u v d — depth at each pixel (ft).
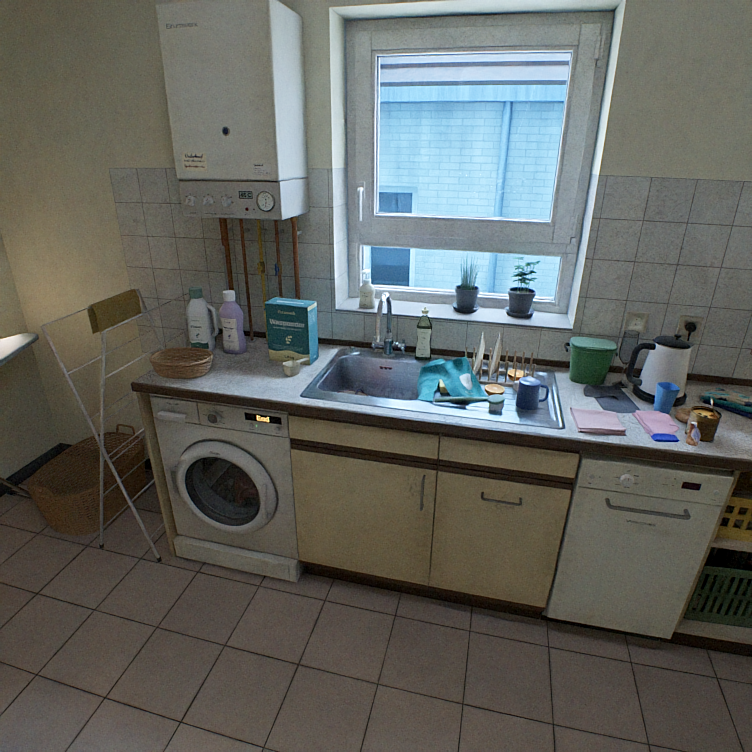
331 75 6.044
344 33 6.317
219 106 5.531
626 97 5.372
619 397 5.912
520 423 5.319
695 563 5.304
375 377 7.060
